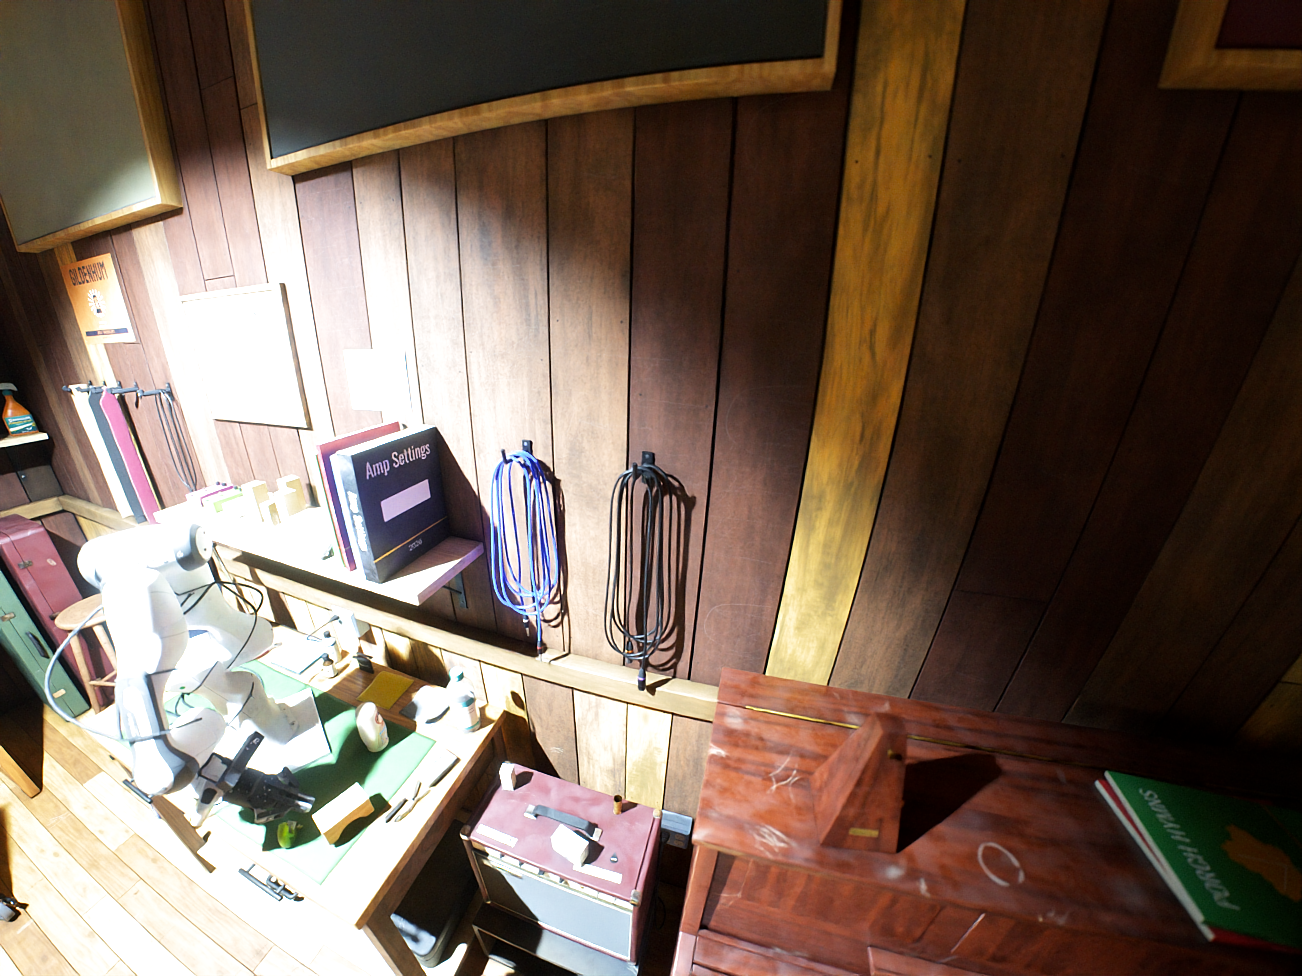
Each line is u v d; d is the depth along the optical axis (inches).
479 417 37.55
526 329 33.42
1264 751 26.83
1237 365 20.44
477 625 47.33
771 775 26.65
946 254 23.60
